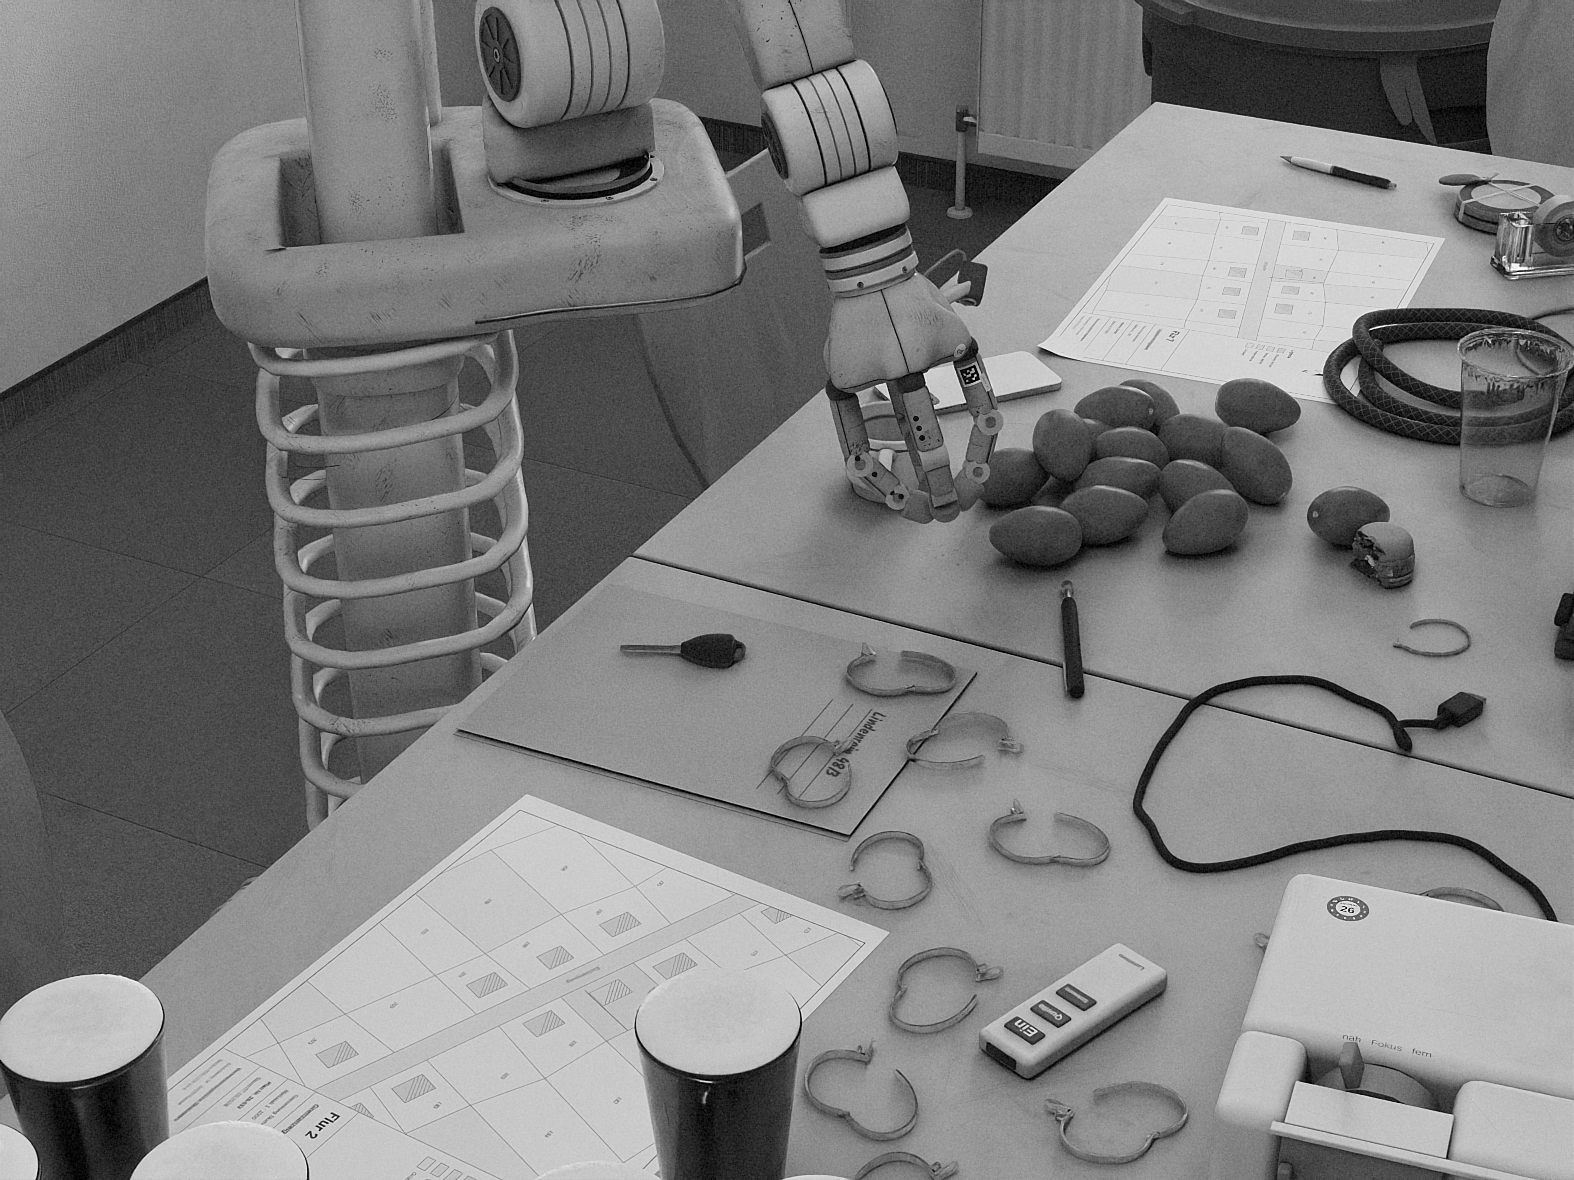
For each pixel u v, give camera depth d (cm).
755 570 209.8
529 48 189.5
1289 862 174.9
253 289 189.2
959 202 466.4
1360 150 288.9
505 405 199.3
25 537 368.9
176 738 323.8
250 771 317.3
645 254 193.1
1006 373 239.0
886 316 164.1
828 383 168.1
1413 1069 141.6
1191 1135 152.0
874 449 215.9
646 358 252.5
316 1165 150.7
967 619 202.8
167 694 332.6
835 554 211.9
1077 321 250.5
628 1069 157.6
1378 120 340.0
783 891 172.9
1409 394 236.0
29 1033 137.5
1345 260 262.4
